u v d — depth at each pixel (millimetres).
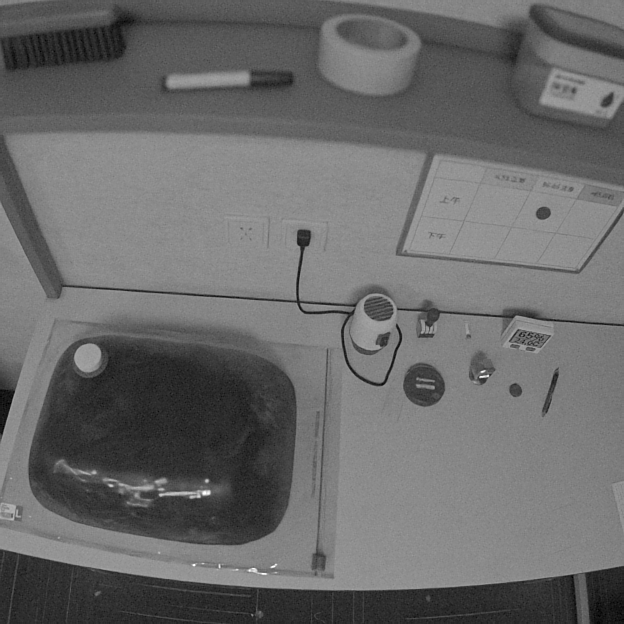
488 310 1171
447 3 586
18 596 1348
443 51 594
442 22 581
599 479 935
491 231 933
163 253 1036
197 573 794
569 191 832
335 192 887
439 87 536
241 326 1087
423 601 1473
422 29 593
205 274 1091
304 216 940
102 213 939
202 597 1436
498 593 1491
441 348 1095
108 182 872
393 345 1090
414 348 1090
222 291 1141
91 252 1036
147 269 1081
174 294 1120
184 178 866
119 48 521
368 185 871
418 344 1096
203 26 584
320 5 573
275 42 566
